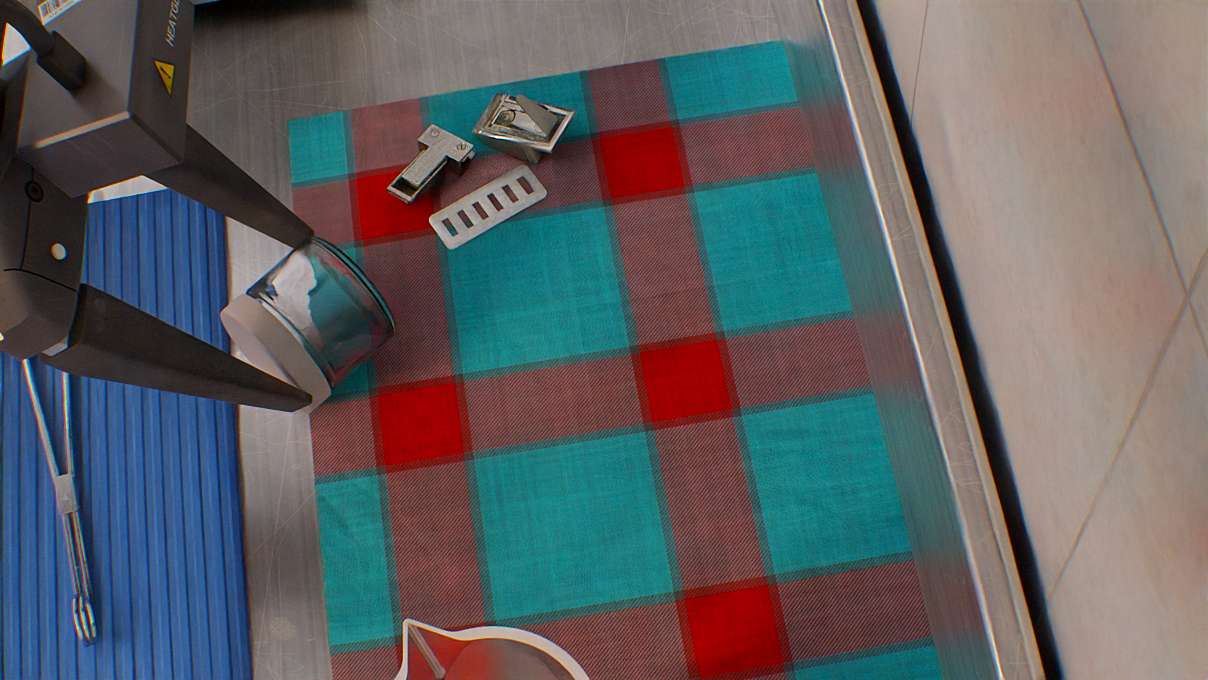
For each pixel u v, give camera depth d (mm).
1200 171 380
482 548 707
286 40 842
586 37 828
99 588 709
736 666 676
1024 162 525
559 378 741
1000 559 584
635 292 758
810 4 719
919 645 674
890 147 662
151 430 742
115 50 553
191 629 697
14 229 589
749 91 805
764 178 781
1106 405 481
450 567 704
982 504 595
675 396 733
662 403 732
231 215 721
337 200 793
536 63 823
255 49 841
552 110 790
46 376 759
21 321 590
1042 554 578
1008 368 587
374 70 829
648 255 767
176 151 560
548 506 714
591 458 723
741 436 722
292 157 806
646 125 800
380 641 691
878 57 719
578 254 770
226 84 832
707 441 722
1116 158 437
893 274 642
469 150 788
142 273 780
